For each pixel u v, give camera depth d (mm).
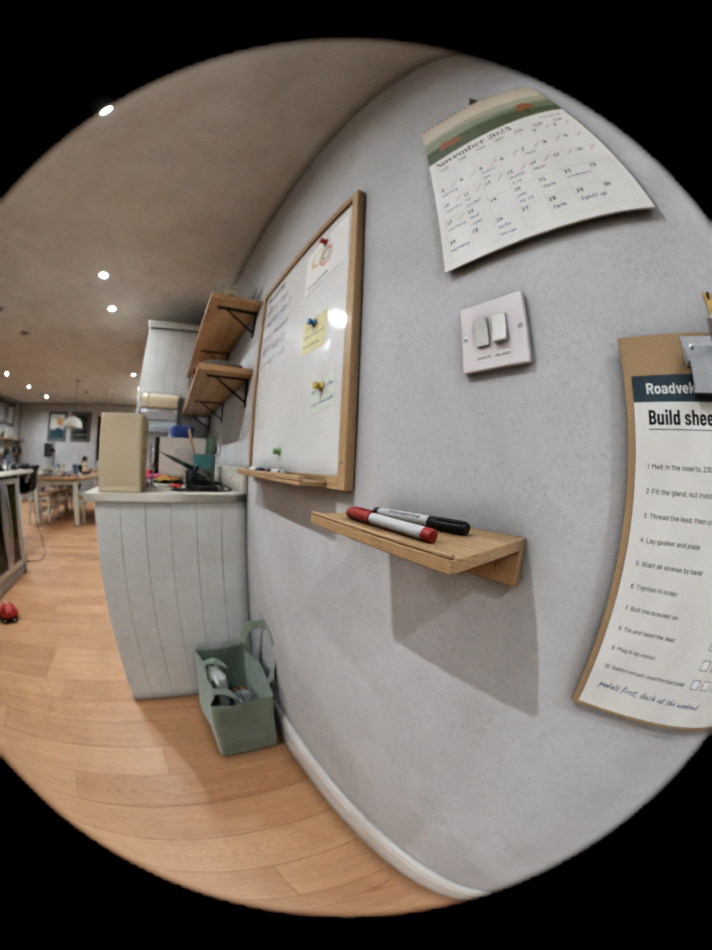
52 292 1348
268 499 917
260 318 1127
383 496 462
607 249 162
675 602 127
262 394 966
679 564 131
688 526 128
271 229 1197
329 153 693
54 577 1722
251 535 1087
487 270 291
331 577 589
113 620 858
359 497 515
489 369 298
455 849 214
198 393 1438
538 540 257
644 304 149
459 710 307
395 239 430
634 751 104
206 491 1119
